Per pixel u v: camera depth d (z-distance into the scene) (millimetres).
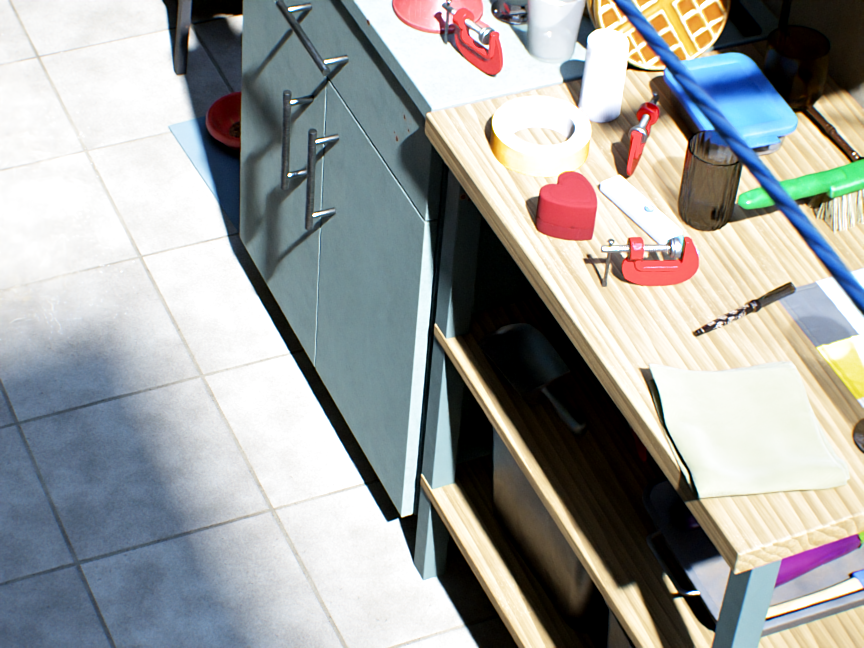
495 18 2746
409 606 3066
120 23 4068
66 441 3257
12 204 3657
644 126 2506
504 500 2881
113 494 3184
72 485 3192
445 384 2846
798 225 593
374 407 3074
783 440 2211
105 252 3582
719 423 2225
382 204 2848
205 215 3668
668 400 2227
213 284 3540
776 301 2379
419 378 2904
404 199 2769
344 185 2970
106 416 3302
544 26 2740
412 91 2645
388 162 2791
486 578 2862
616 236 2443
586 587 2728
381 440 3080
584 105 2594
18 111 3849
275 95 3159
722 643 2249
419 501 3034
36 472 3208
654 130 2594
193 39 4043
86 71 3949
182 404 3332
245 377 3386
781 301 2379
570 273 2391
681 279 2381
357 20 2763
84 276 3534
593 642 2793
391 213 2825
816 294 2391
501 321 2821
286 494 3210
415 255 2780
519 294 2879
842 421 2246
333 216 3044
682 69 646
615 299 2364
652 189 2510
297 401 3354
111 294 3506
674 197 2502
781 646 2446
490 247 2797
